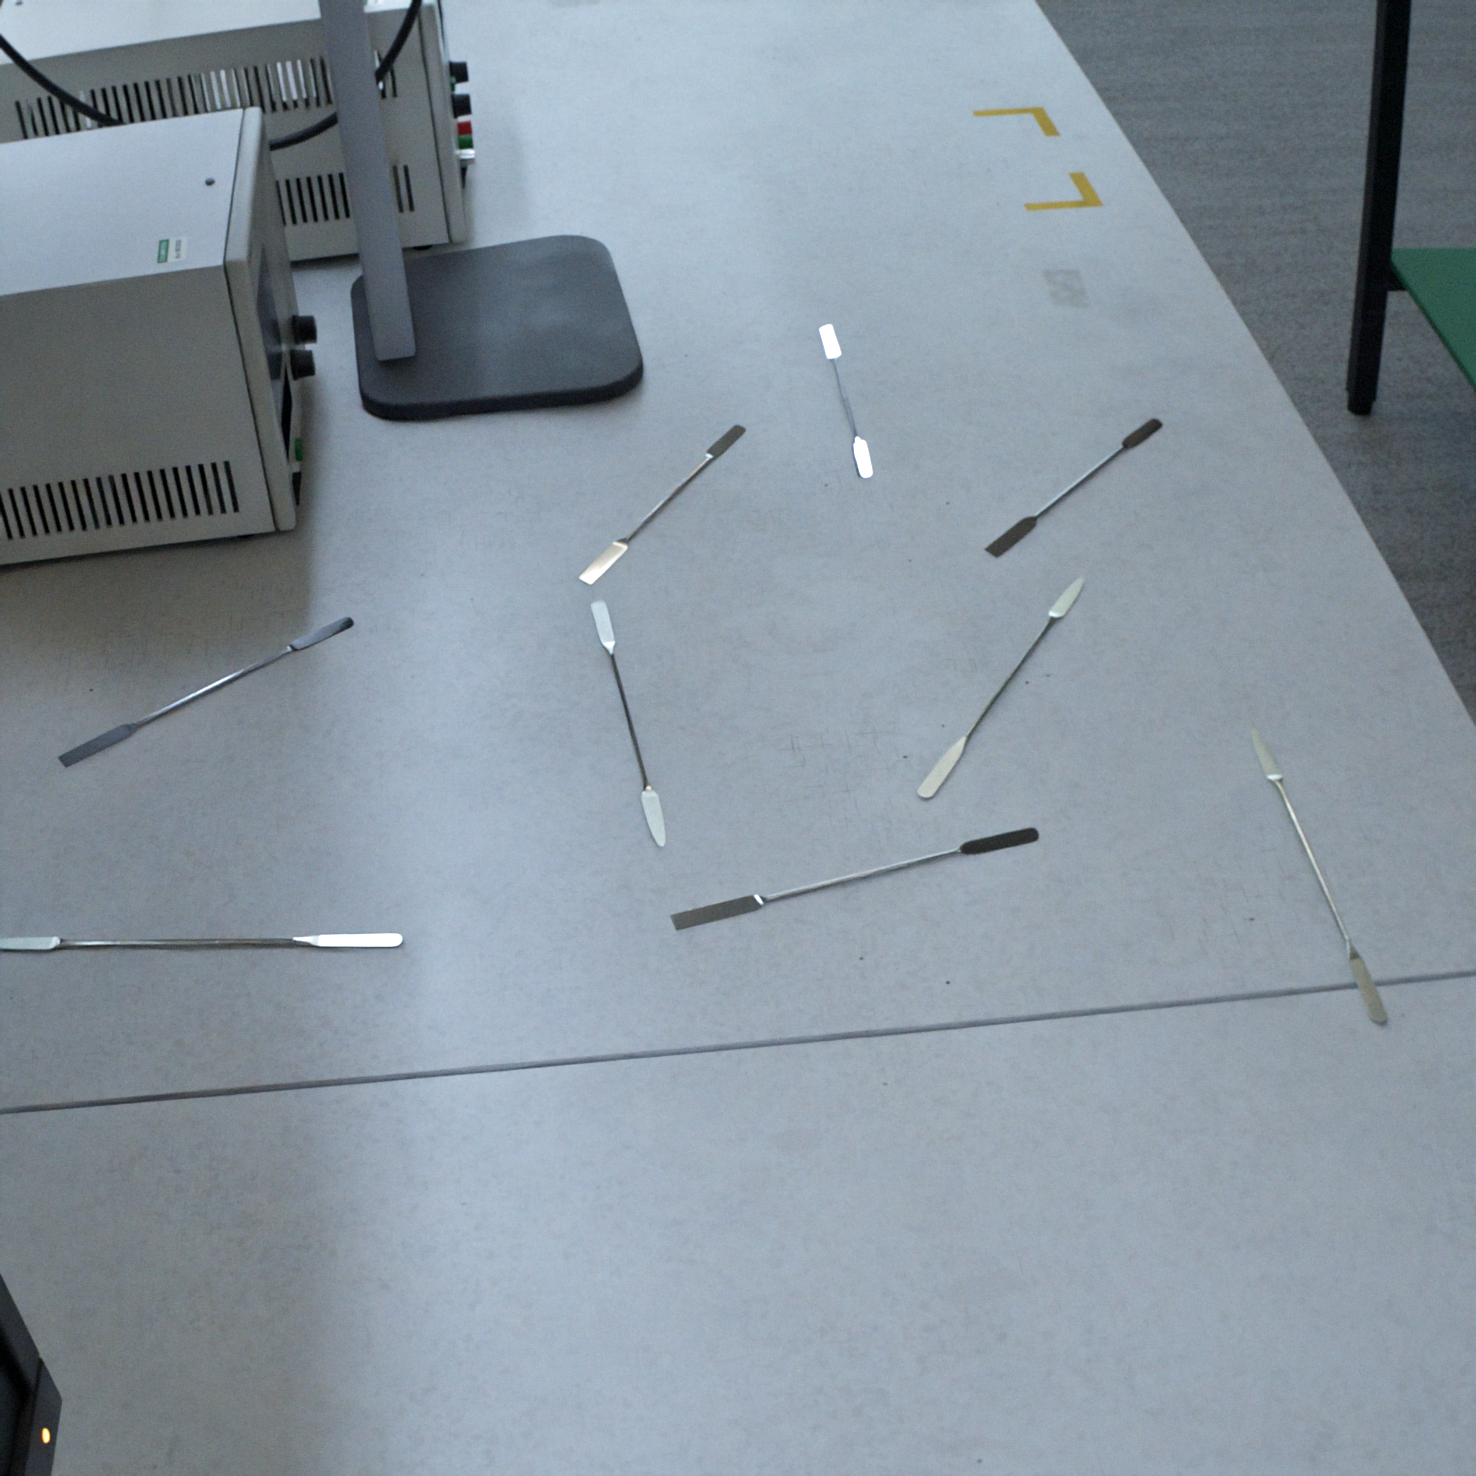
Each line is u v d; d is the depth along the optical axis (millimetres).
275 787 1201
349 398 1478
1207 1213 918
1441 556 2537
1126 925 1043
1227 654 1173
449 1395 913
